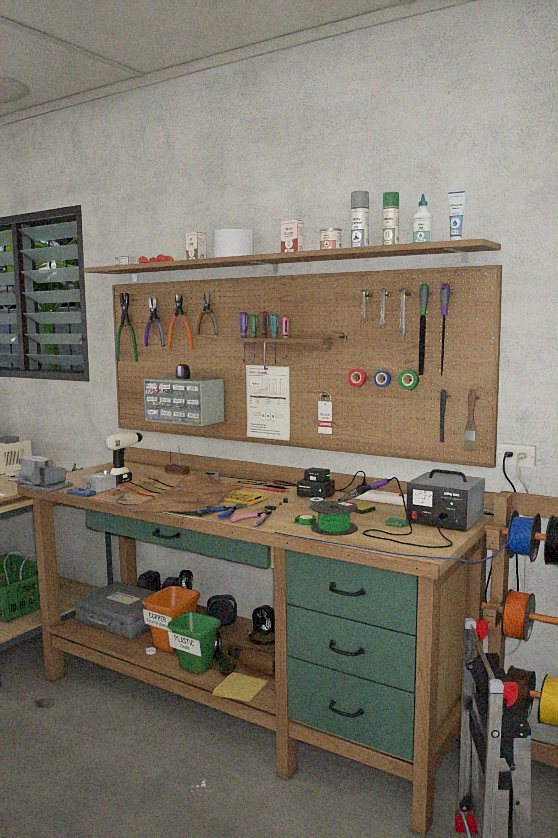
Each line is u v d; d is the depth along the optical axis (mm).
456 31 2194
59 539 3640
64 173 3262
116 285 3131
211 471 2974
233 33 2491
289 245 2472
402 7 2257
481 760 1755
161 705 2743
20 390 3656
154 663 2590
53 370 3600
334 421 2606
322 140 2505
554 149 2084
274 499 2534
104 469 3079
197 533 2355
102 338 3263
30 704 2751
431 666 1942
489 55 2149
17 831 2048
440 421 2339
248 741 2500
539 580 2282
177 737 2528
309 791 2225
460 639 2323
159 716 2665
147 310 3052
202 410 2766
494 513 2163
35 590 3177
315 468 2580
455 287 2287
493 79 2153
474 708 1926
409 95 2307
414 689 1977
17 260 3564
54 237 3517
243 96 2664
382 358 2465
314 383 2632
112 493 2607
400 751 2026
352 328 2514
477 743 1811
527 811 1673
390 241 2294
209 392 2796
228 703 2395
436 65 2244
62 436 3516
